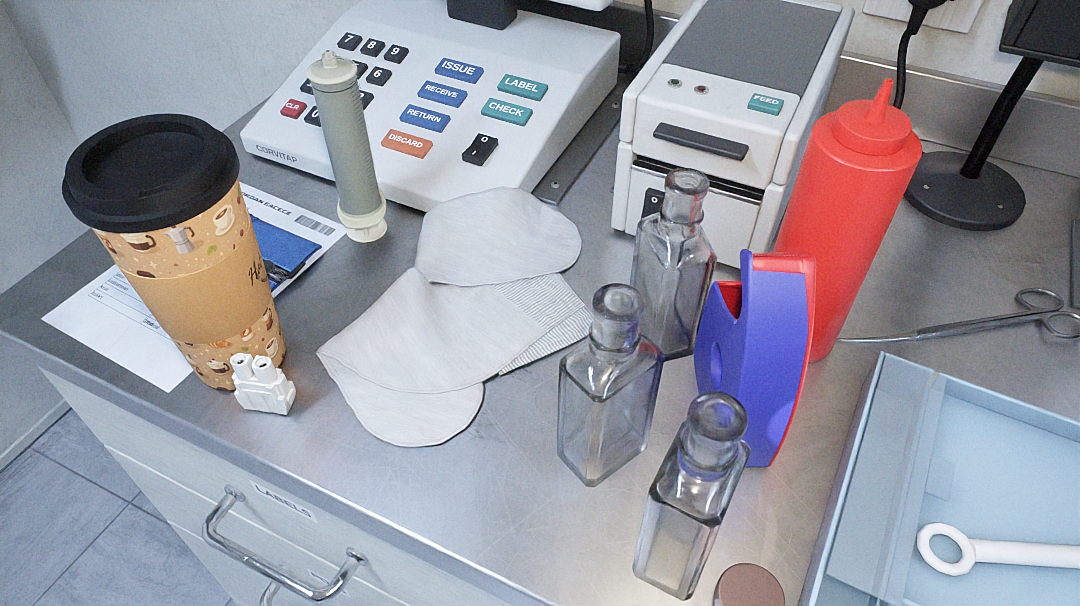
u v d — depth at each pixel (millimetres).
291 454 432
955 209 566
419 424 442
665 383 467
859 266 413
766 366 361
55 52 1213
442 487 418
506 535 398
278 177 610
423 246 538
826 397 460
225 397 460
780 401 374
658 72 491
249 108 1081
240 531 628
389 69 637
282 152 606
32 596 1289
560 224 566
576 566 387
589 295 519
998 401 422
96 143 367
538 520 404
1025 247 552
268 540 604
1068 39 459
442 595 486
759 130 449
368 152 508
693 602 374
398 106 612
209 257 379
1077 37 456
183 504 658
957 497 392
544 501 412
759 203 482
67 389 564
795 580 382
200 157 360
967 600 355
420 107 603
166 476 620
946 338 492
